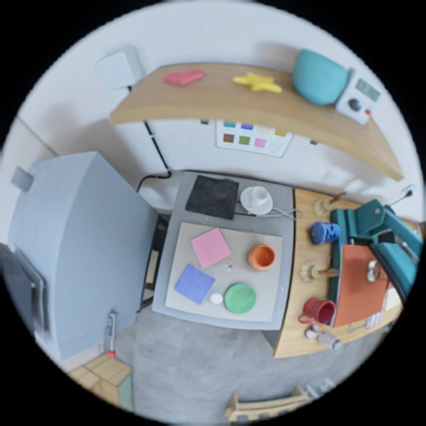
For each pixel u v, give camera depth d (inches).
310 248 18.66
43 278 6.81
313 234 17.73
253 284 17.19
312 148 14.10
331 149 13.03
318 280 16.96
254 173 21.97
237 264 18.18
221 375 33.36
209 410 24.60
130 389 25.63
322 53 4.33
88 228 11.09
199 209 21.13
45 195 9.60
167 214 54.68
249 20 3.86
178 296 17.11
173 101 5.62
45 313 5.69
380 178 12.71
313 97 5.22
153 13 3.28
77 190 9.31
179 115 5.93
